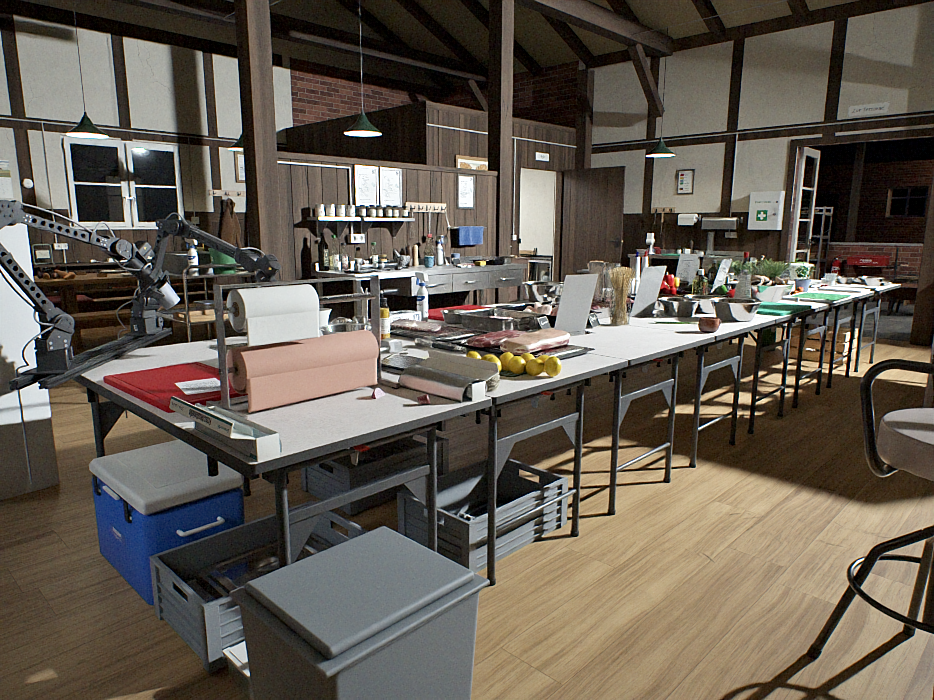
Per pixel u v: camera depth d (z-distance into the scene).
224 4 7.158
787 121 7.726
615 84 9.229
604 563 2.436
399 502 2.545
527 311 3.506
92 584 2.284
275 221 4.825
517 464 2.864
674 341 2.933
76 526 2.723
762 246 8.127
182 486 2.192
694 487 3.148
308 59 9.708
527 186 10.579
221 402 1.843
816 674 1.835
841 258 11.322
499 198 6.567
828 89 7.378
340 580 1.356
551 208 10.304
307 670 1.172
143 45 8.075
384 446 3.399
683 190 8.733
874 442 1.575
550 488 2.608
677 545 2.575
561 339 2.628
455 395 1.920
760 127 7.948
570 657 1.905
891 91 6.969
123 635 2.001
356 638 1.175
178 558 2.100
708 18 7.810
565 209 9.505
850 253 11.215
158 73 8.244
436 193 5.992
